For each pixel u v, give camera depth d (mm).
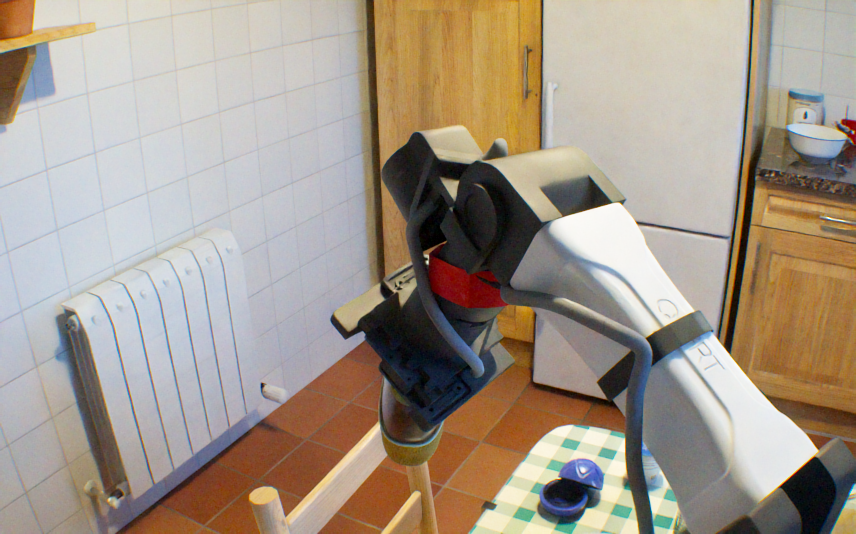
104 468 1885
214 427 2085
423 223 500
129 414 1781
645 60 2018
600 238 395
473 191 419
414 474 1137
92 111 1670
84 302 1650
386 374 547
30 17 1309
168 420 1911
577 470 992
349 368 2807
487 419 2486
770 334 2194
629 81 2064
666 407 359
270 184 2329
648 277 386
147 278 1803
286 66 2281
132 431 1797
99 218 1756
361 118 2703
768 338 2202
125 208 1827
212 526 1998
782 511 306
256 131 2222
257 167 2259
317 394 2644
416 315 528
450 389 558
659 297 379
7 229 1514
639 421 354
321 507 903
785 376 2220
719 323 2270
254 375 2214
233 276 2058
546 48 2147
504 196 410
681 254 2179
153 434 1867
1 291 1524
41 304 1635
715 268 2140
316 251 2613
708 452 337
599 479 992
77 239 1705
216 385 2067
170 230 1985
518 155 430
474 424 2462
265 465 2266
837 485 327
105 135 1722
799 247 2053
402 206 510
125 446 1780
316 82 2431
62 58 1554
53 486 1727
